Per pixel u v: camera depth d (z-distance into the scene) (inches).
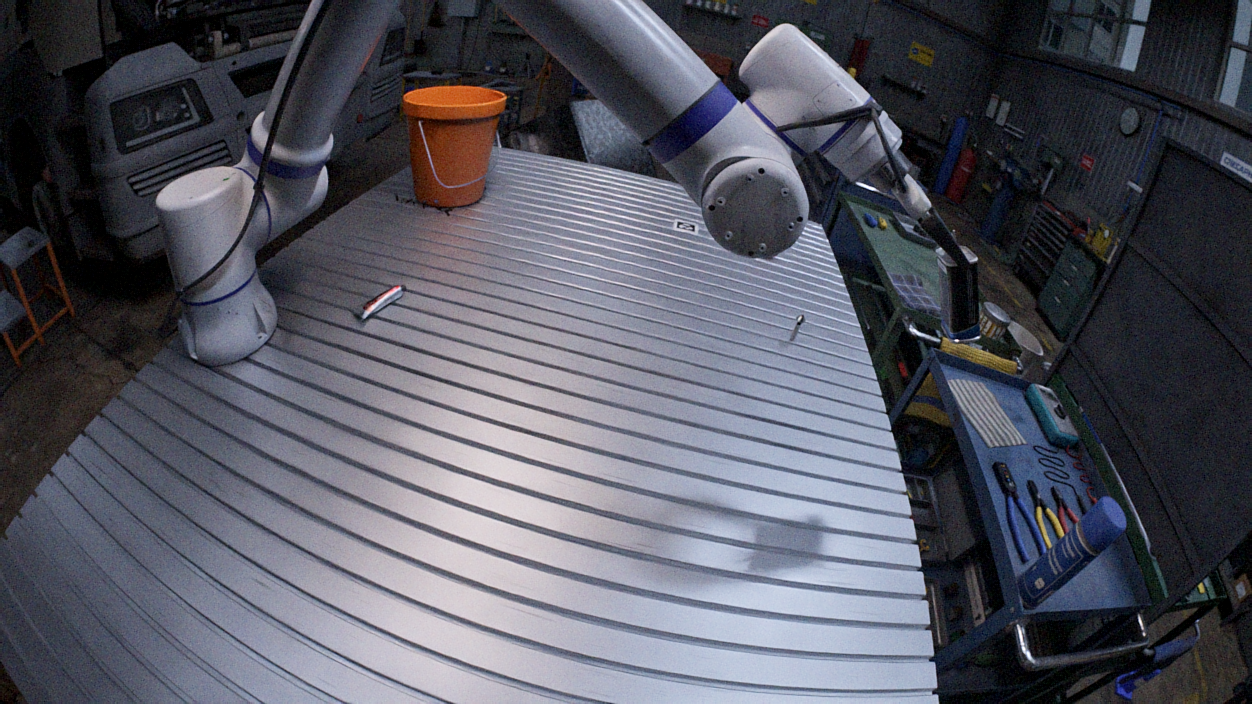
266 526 18.87
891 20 229.20
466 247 41.99
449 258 40.53
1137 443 27.66
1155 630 45.43
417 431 25.87
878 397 35.60
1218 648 36.37
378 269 37.67
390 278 36.53
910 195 19.60
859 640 19.88
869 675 18.31
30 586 9.61
